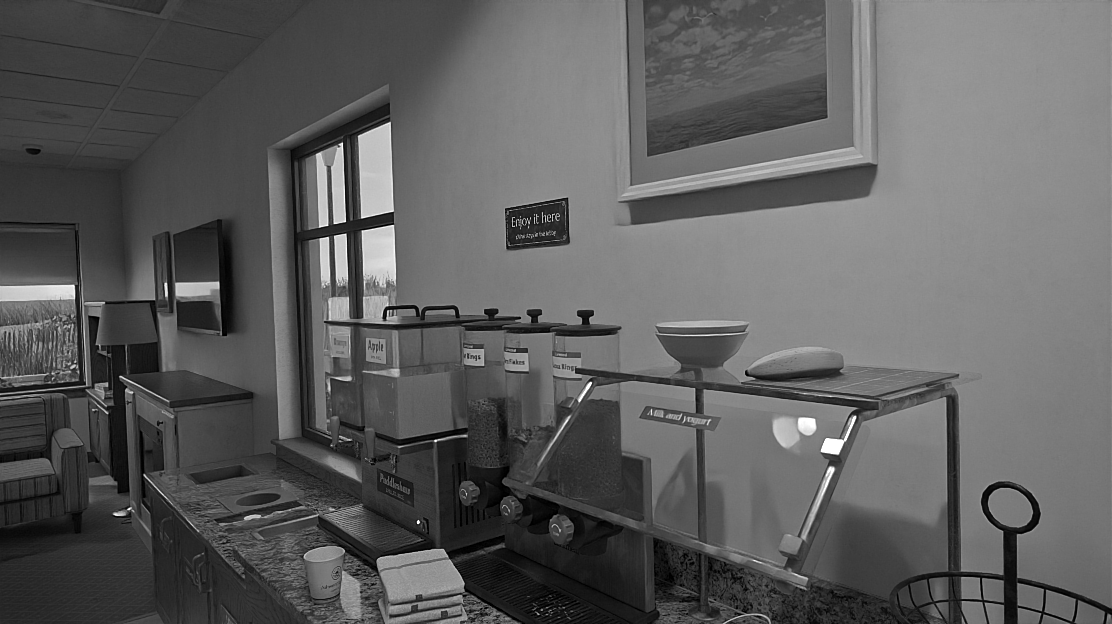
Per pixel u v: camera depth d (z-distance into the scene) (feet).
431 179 7.193
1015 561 2.360
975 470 3.352
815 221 3.936
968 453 3.373
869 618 3.687
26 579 12.626
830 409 3.913
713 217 4.476
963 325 3.367
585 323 4.162
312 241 11.571
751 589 4.252
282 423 11.272
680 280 4.707
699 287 4.586
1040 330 3.124
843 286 3.824
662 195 4.669
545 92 5.721
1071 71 2.997
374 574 5.055
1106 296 2.936
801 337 4.032
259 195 11.504
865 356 3.746
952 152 3.373
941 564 3.490
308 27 9.579
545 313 5.840
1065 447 3.069
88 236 21.482
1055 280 3.073
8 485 14.132
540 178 5.818
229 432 12.048
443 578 4.182
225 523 8.054
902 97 3.542
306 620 4.429
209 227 12.933
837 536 3.912
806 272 3.991
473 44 6.500
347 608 4.526
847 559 3.872
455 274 6.910
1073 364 3.035
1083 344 3.004
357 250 9.752
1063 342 3.059
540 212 5.814
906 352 3.579
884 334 3.662
